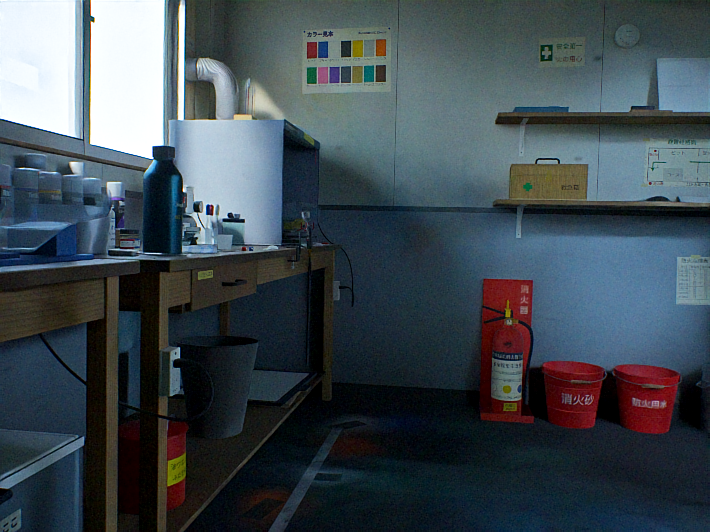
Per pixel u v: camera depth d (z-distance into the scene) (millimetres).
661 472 2225
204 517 1797
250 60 3109
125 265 1128
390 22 3001
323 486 2034
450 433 2604
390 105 3018
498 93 2942
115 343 1161
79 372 1990
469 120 2967
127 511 1493
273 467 2187
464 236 2993
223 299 1600
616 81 2864
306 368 3134
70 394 1946
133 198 2291
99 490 1148
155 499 1262
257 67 3106
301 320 3127
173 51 2753
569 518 1845
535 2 2901
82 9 2035
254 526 1750
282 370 2922
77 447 1098
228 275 1631
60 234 1096
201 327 2952
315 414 2828
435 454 2353
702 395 2747
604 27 2862
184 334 2766
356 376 3099
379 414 2851
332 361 3113
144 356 1252
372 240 3058
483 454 2365
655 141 2847
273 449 2365
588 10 2869
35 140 1821
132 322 2311
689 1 2805
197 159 2409
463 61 2959
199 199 2414
